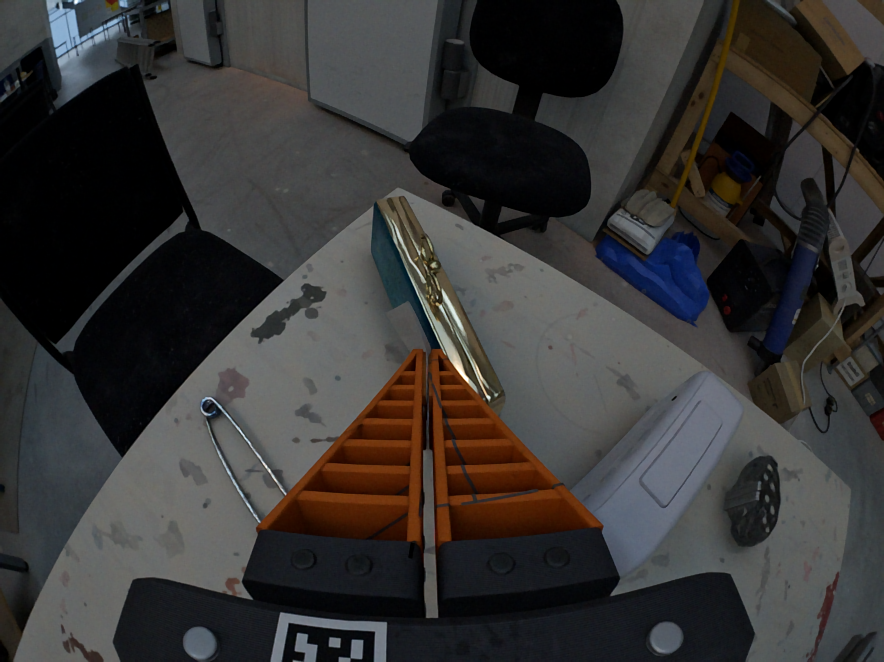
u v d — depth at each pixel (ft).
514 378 0.814
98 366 1.415
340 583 0.168
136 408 1.363
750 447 0.783
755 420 0.830
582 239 4.662
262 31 5.632
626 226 4.069
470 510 0.236
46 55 6.380
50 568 1.590
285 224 4.169
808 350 3.866
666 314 4.205
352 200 4.499
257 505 0.602
